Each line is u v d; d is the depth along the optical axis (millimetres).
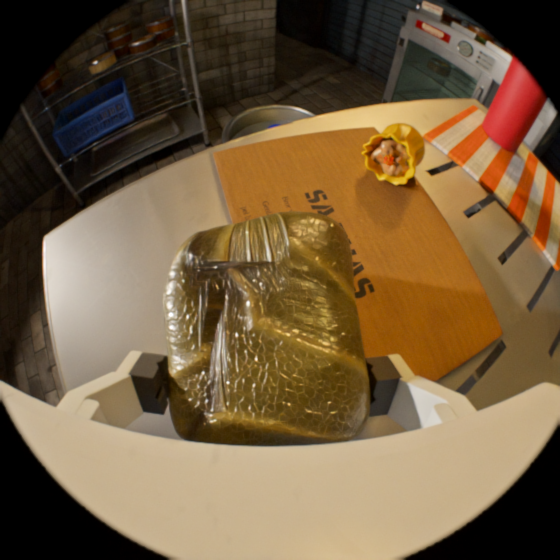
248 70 1447
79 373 113
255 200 158
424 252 147
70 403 55
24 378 788
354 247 147
